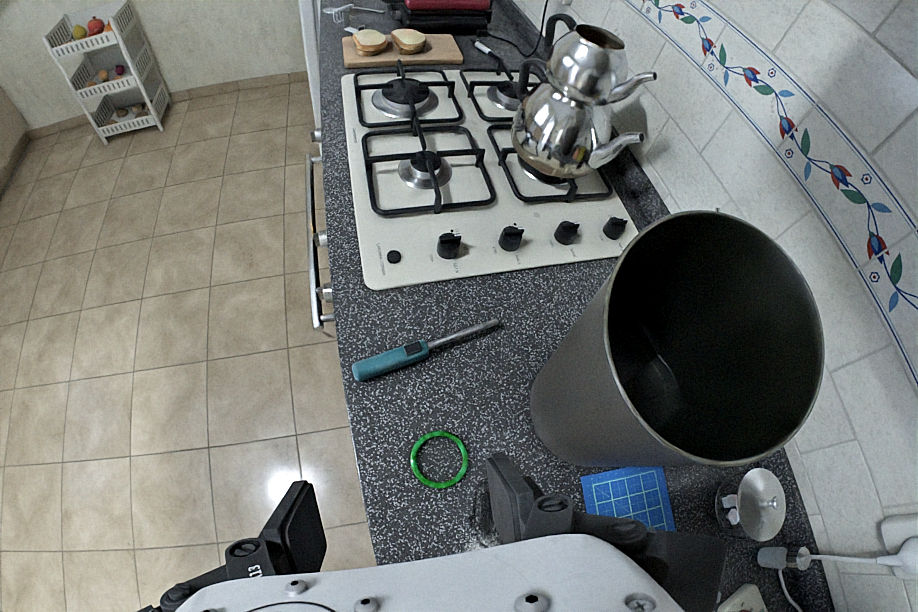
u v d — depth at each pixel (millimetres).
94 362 1226
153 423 1178
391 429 478
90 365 1216
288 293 1511
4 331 1178
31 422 1053
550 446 470
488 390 521
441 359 533
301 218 1692
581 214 693
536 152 637
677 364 463
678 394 447
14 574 784
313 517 127
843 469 384
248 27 1772
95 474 1041
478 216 653
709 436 338
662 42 590
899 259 304
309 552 113
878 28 260
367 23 965
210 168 1765
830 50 324
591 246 660
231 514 1096
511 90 816
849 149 339
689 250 367
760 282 348
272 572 80
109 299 1358
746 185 506
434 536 423
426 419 491
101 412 1148
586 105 565
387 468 454
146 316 1358
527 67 658
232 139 1881
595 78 511
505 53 968
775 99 421
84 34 1312
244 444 1214
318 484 1199
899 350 312
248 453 1203
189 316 1393
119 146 1767
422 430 483
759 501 413
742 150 498
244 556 86
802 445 452
